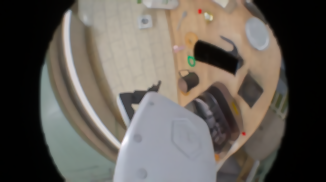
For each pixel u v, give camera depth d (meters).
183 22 0.310
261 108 0.122
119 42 0.305
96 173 0.142
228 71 0.197
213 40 0.238
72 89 0.095
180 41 0.408
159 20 0.349
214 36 0.223
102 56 0.284
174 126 0.064
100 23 0.192
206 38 0.262
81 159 0.101
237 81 0.216
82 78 0.169
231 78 0.240
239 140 0.250
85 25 0.137
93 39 0.212
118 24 0.253
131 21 0.281
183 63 0.480
